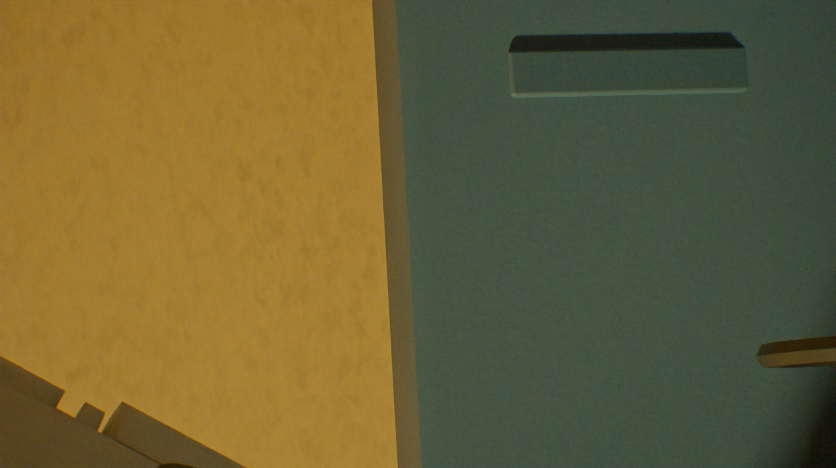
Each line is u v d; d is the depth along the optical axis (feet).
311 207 2.315
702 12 1.213
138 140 2.266
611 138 1.192
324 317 2.303
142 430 0.288
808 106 1.208
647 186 1.193
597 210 1.185
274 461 2.265
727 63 1.206
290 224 2.305
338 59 2.348
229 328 2.269
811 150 1.205
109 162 2.253
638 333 1.181
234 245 2.283
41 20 2.251
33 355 2.201
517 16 1.190
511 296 1.169
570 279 1.177
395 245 1.198
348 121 2.342
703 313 1.190
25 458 0.240
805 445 1.181
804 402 1.185
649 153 1.196
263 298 2.285
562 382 1.168
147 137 2.269
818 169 1.205
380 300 2.326
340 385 2.299
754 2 1.209
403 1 1.181
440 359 1.156
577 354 1.172
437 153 1.171
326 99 2.337
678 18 1.210
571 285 1.176
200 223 2.275
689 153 1.201
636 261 1.186
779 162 1.200
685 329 1.187
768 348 0.881
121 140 2.260
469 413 1.155
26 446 0.245
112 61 2.268
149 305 2.246
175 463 0.266
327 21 2.349
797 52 1.211
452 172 1.171
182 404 2.243
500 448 1.156
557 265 1.176
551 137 1.185
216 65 2.303
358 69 2.353
